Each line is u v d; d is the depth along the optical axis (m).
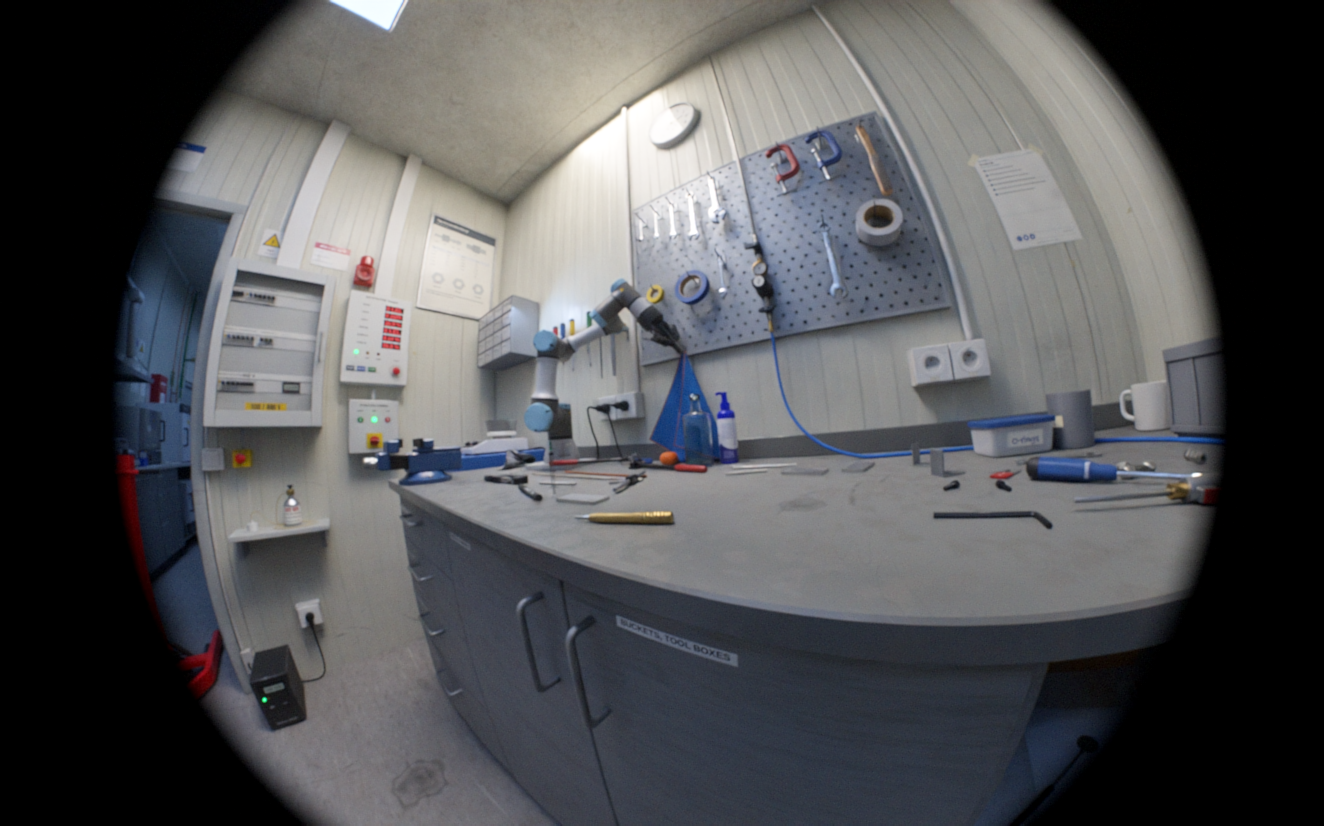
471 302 1.569
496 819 0.367
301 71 0.476
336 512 0.909
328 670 0.689
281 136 0.610
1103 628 0.054
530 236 1.565
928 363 0.577
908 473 0.398
